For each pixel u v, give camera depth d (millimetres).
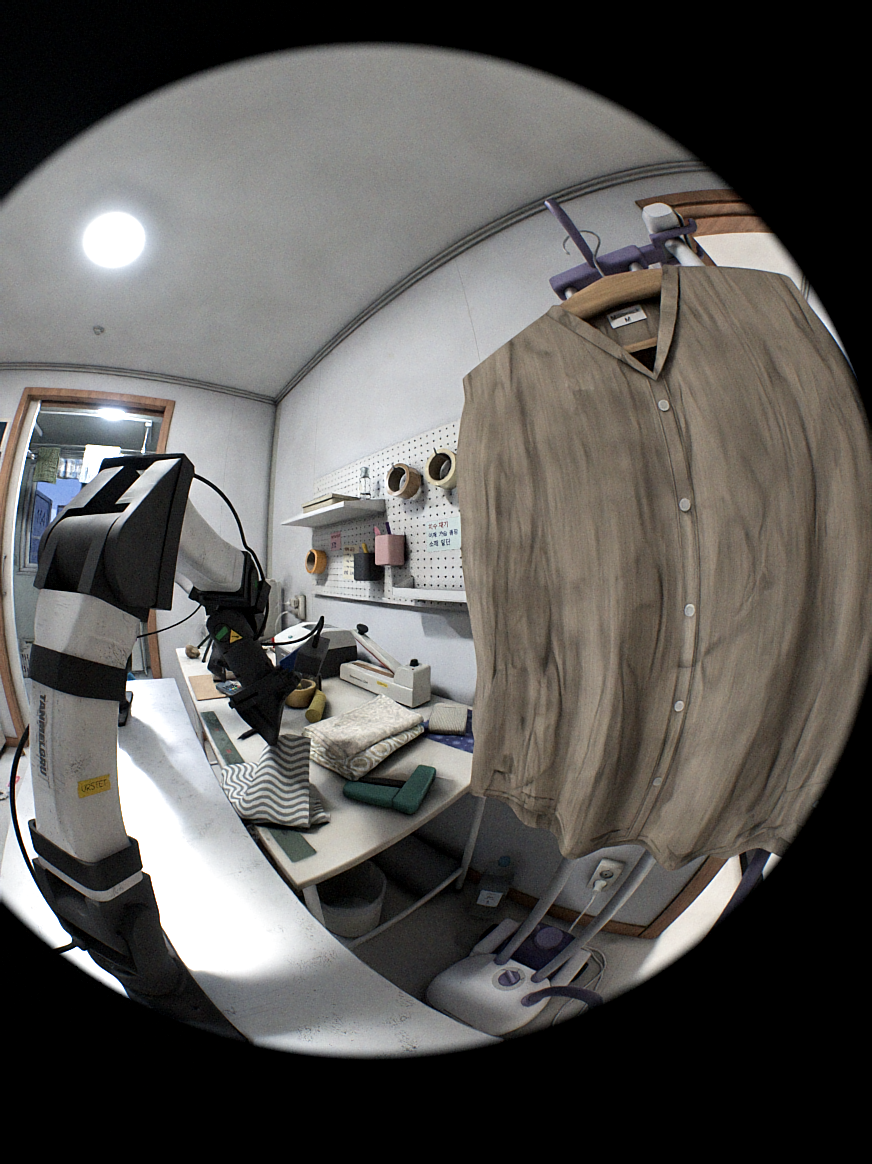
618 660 192
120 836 90
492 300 695
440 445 846
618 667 191
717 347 104
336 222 659
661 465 175
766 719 70
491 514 314
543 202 449
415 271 904
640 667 183
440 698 792
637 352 175
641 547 194
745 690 97
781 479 80
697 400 135
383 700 672
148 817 237
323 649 391
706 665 136
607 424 209
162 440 1483
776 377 61
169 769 362
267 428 1939
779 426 72
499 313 684
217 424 1714
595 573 226
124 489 202
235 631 382
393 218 645
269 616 1545
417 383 945
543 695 260
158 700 614
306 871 225
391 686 787
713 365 113
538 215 495
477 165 374
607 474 213
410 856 769
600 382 207
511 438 297
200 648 1216
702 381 126
